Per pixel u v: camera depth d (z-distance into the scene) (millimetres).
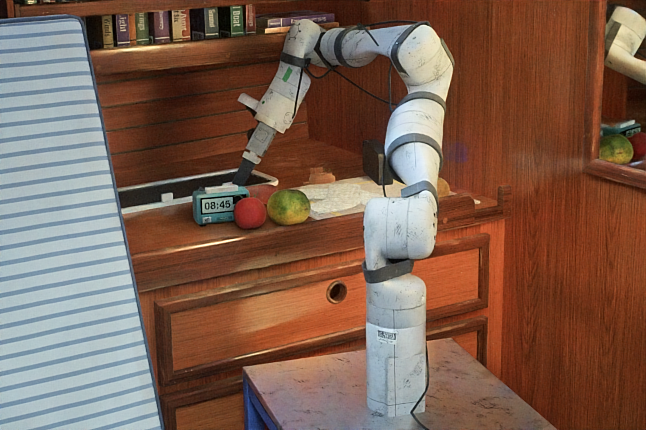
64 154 1743
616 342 2102
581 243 2141
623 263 2056
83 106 1771
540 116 2184
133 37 2400
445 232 2248
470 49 2331
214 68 2761
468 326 2306
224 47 2450
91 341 1722
